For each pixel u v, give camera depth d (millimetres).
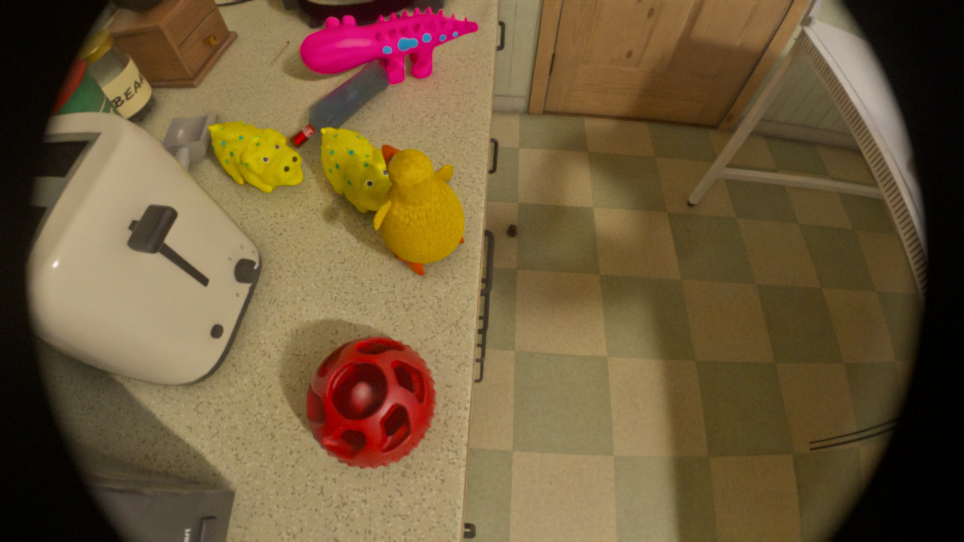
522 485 1092
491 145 1723
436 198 322
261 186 430
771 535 999
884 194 639
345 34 462
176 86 538
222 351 335
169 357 282
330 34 458
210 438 315
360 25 609
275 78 545
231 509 273
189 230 282
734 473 1093
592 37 1482
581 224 1524
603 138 1749
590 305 1360
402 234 326
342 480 303
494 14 623
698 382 1230
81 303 204
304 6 579
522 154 1698
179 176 272
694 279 1410
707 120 1768
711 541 1005
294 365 347
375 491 299
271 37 599
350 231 417
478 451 1136
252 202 435
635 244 1481
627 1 1336
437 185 330
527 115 1817
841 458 1090
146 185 240
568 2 1361
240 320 357
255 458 308
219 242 318
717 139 1763
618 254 1459
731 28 1367
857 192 1374
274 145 414
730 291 1386
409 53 512
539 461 1123
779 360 1260
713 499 1061
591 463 1119
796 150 1748
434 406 299
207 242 303
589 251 1465
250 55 576
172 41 481
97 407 321
